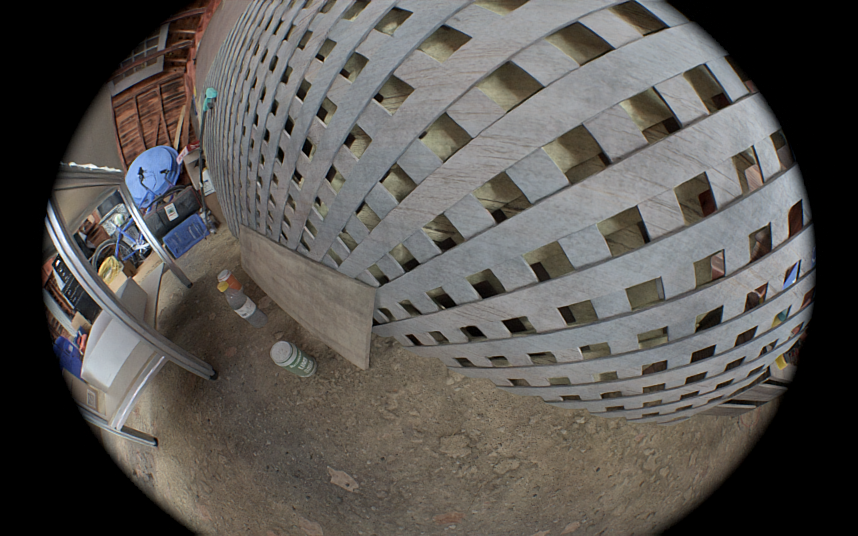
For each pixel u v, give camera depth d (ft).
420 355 1.515
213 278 2.487
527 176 0.525
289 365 1.162
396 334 1.492
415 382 1.366
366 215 1.108
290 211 1.350
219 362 1.389
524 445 0.893
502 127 0.456
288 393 1.251
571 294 0.632
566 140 0.463
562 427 0.937
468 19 0.250
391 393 1.289
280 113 0.800
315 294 1.508
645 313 0.491
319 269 1.414
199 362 1.123
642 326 0.516
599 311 0.619
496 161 0.526
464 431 1.043
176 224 3.152
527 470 0.733
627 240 0.537
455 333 1.139
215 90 1.002
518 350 0.930
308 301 1.590
